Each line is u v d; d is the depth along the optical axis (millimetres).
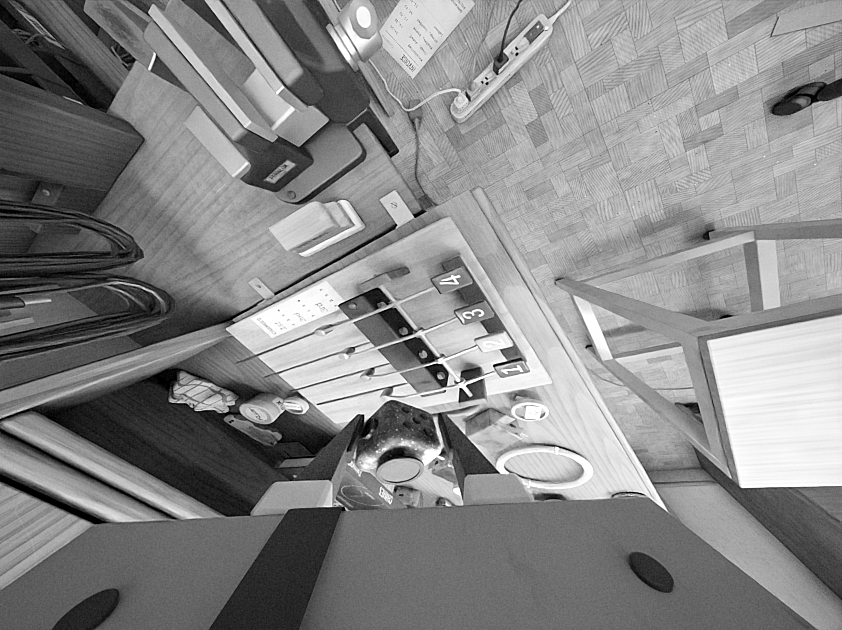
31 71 240
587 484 321
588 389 242
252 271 265
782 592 756
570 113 595
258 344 270
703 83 531
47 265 162
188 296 304
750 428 335
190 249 265
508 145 649
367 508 347
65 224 184
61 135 182
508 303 209
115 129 194
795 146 554
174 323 336
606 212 685
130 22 138
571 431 276
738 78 519
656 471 1189
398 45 588
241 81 178
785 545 820
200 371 353
